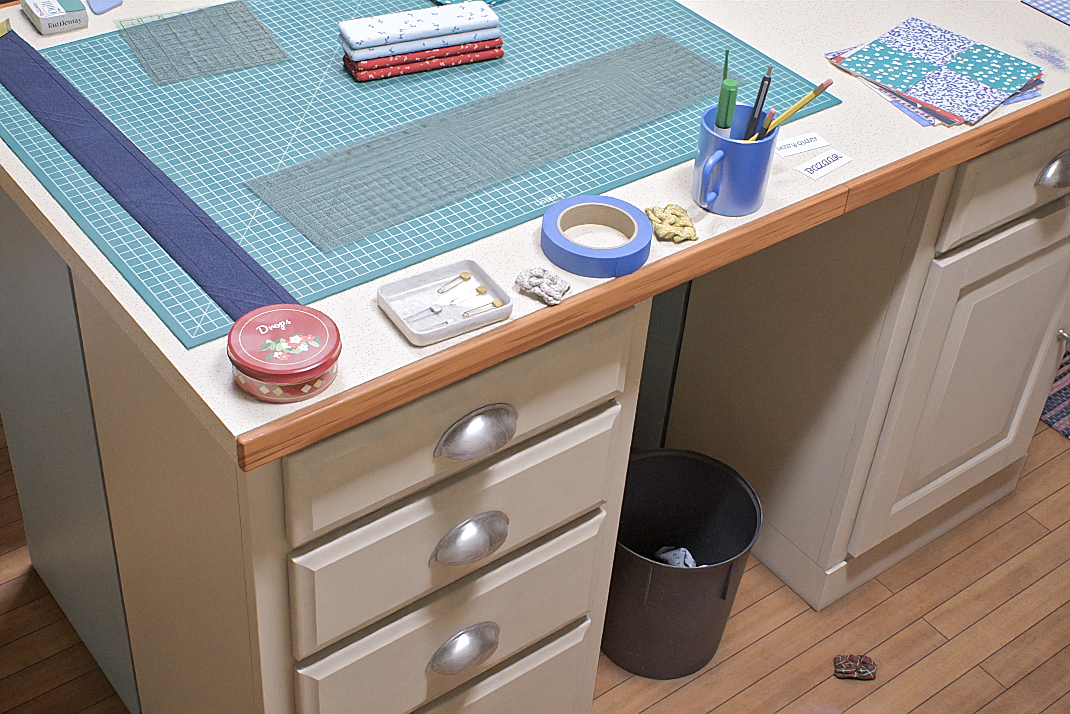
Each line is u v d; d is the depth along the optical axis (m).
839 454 2.175
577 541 1.748
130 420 1.593
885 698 2.232
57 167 1.555
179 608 1.702
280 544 1.439
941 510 2.440
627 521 2.281
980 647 2.321
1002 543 2.500
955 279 1.980
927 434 2.210
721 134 1.542
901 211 1.910
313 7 1.870
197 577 1.598
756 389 2.278
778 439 2.277
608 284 1.471
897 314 1.980
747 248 1.578
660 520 2.301
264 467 1.364
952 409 2.211
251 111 1.668
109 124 1.624
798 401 2.208
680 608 2.108
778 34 1.909
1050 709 2.238
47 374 1.813
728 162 1.536
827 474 2.213
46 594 2.272
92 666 2.175
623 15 1.913
